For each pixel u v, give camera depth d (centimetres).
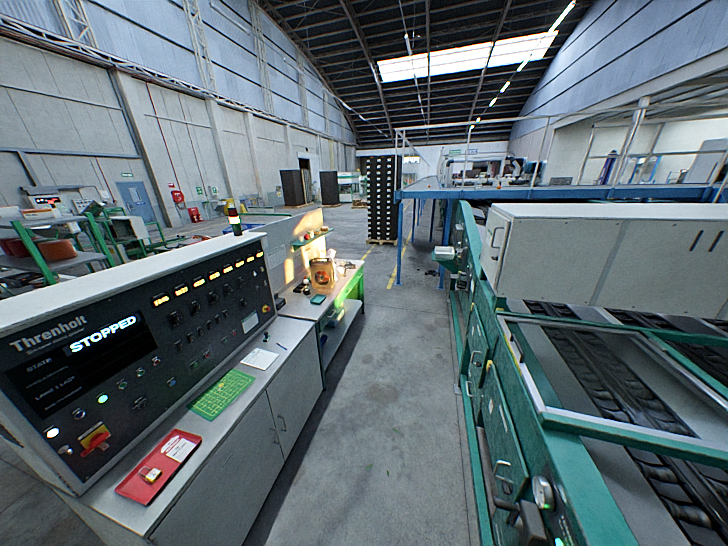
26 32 661.8
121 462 104.2
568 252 113.6
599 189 316.5
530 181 462.3
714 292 103.6
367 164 657.6
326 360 248.2
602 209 123.0
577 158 1859.0
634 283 110.7
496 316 130.2
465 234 266.6
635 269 108.5
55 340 83.0
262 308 187.0
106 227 503.9
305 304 227.2
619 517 55.6
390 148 3433.3
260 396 137.9
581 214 111.8
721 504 63.9
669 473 70.8
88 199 837.1
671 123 1561.8
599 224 105.9
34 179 721.3
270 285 194.7
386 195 674.7
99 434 95.8
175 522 93.9
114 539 107.4
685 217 98.1
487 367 129.2
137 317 105.3
